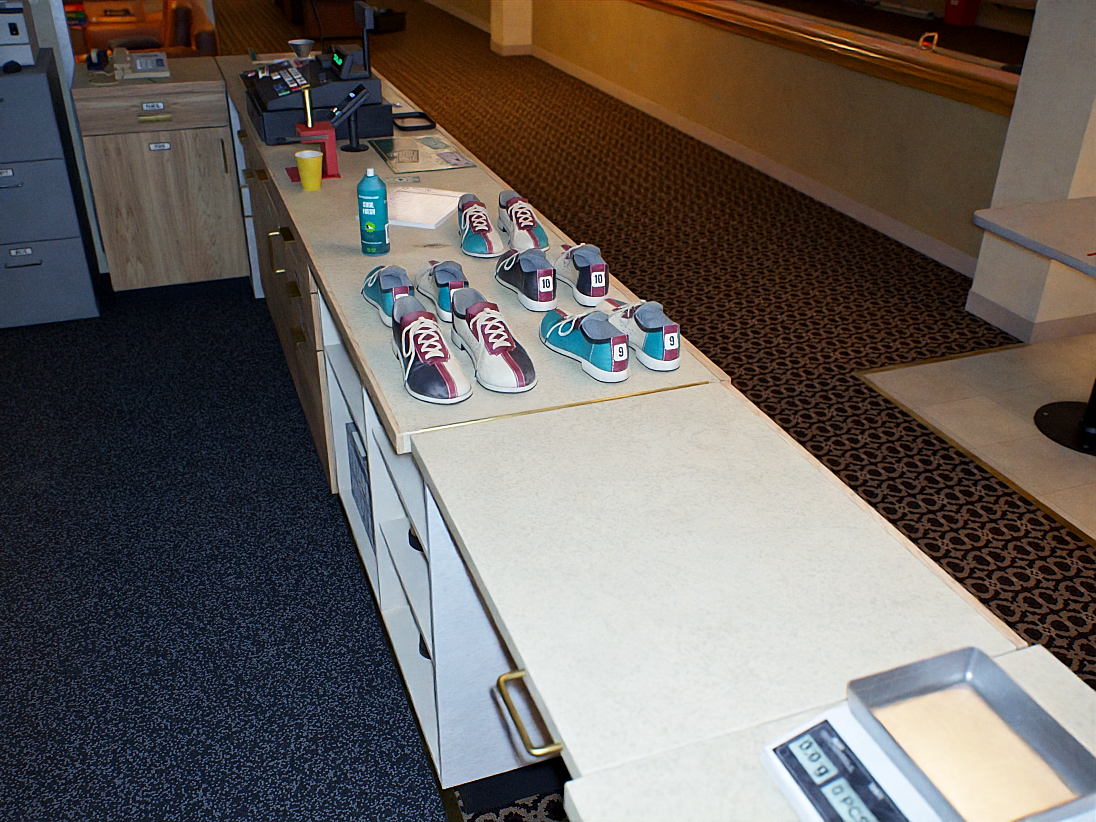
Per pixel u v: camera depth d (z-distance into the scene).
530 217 2.443
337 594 2.782
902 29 11.659
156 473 3.304
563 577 1.342
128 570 2.864
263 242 3.936
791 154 6.137
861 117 5.473
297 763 2.270
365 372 1.861
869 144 5.446
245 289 4.639
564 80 8.911
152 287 4.489
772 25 6.101
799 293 4.703
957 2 11.848
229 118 4.290
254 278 4.534
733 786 1.046
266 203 3.537
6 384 3.831
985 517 3.139
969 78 4.690
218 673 2.513
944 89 4.847
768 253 5.163
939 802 0.933
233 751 2.298
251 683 2.485
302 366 3.255
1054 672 1.197
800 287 4.767
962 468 3.386
